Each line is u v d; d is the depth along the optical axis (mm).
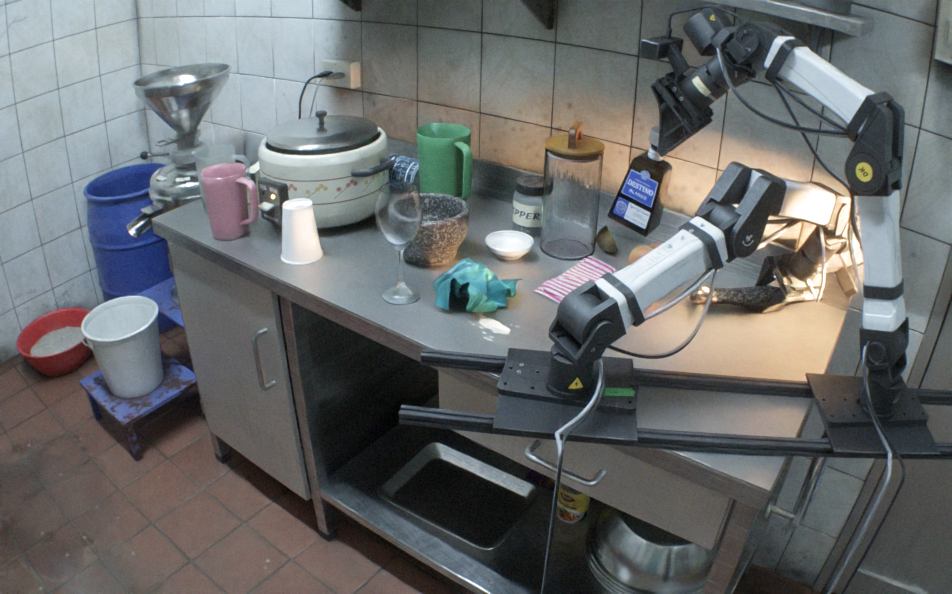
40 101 2207
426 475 1745
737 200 1019
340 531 1822
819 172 1244
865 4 1046
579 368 966
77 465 1942
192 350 1779
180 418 2189
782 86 904
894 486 1383
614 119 1472
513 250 1409
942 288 1161
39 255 2421
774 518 1623
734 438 941
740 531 967
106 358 1907
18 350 2252
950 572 1359
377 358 1783
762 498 886
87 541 1684
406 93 1784
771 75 911
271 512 1864
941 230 1125
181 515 1820
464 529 1591
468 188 1551
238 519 1829
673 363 1133
